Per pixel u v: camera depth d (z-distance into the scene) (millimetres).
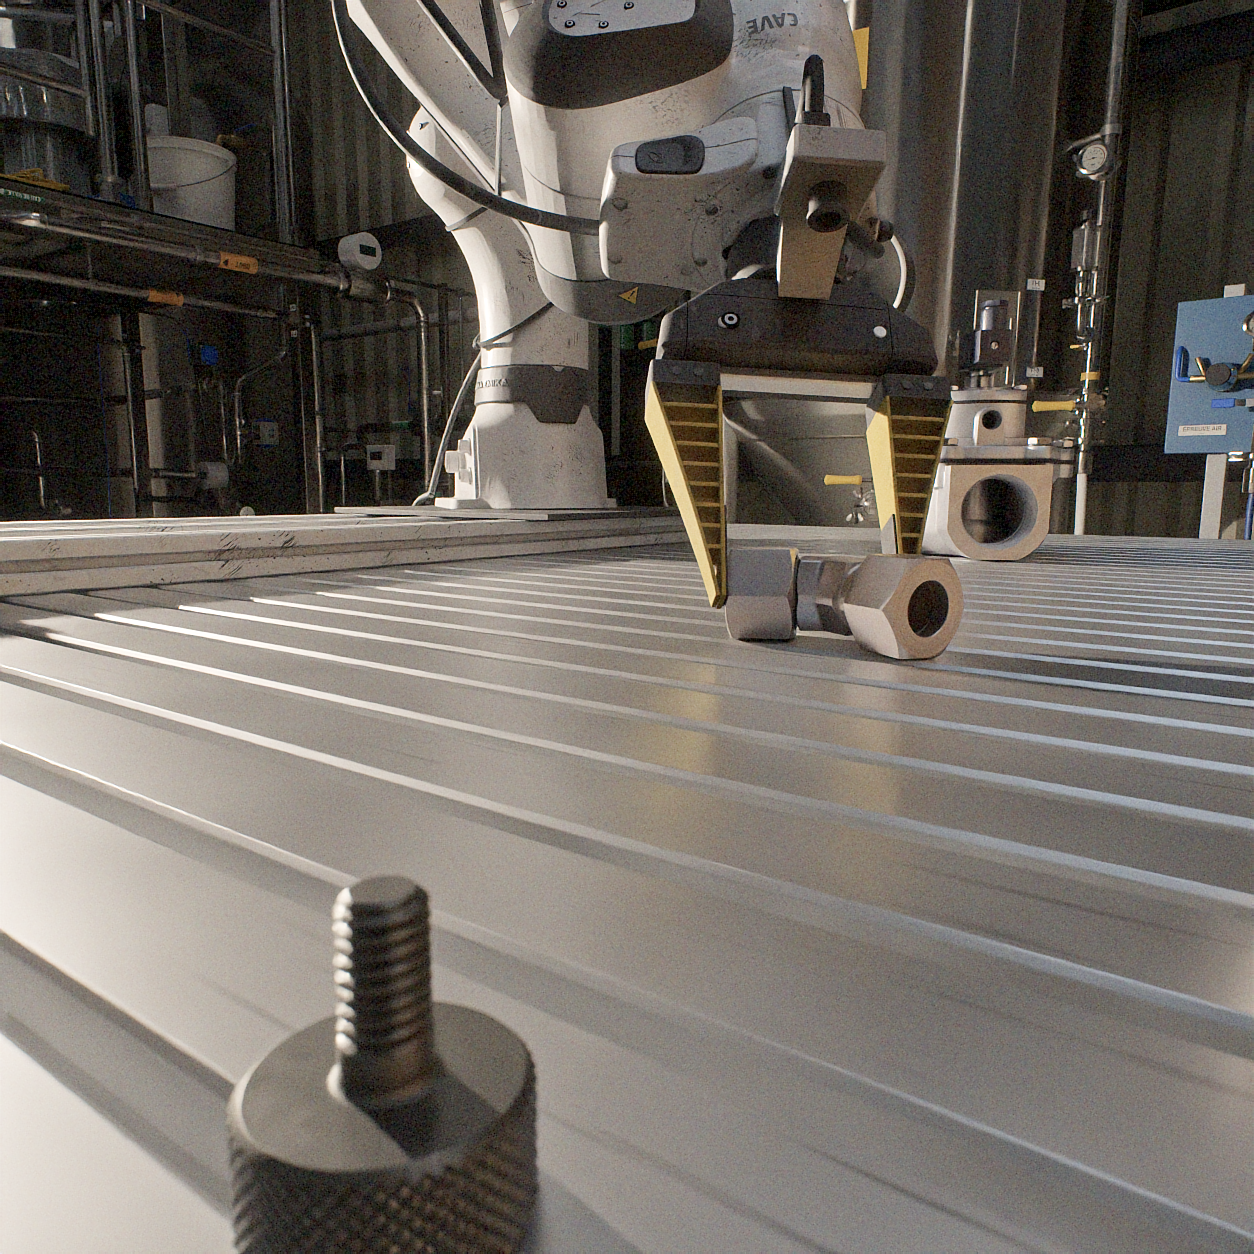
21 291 3049
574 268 548
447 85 602
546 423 954
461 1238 74
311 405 3138
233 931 136
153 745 230
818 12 466
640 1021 119
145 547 572
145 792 196
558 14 459
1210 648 375
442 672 320
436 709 268
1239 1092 101
